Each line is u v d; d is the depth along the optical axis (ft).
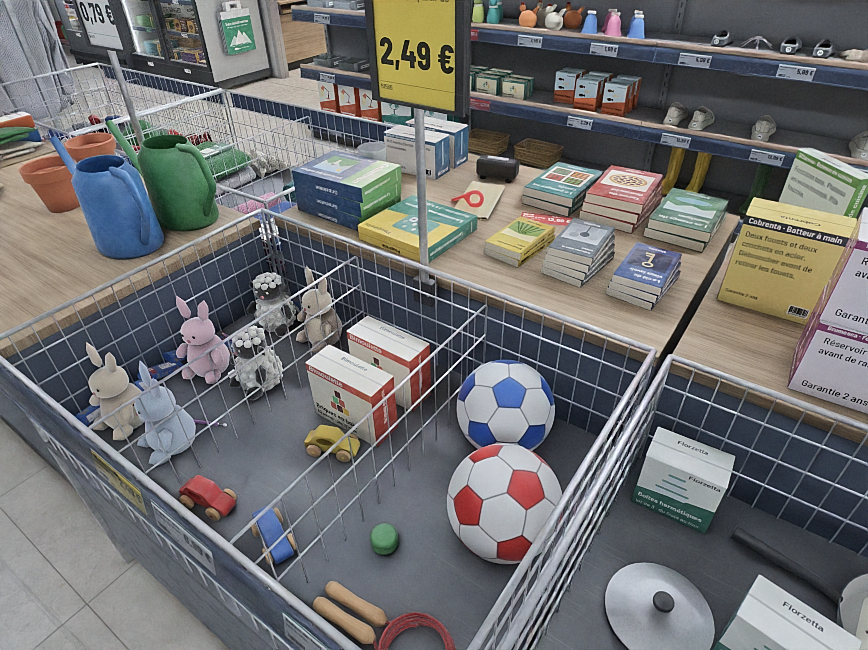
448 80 3.533
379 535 3.562
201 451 4.287
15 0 9.863
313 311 4.978
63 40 24.121
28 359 4.163
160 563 4.304
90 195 4.593
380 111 13.883
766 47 8.908
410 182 6.162
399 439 4.347
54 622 5.002
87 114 17.439
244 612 3.303
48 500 6.047
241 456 4.242
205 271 5.210
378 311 5.373
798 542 3.584
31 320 3.992
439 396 4.713
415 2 3.388
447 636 3.087
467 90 3.528
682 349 3.824
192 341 4.665
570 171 5.824
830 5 8.528
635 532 3.671
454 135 6.205
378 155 5.608
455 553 3.580
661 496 3.675
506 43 10.635
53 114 10.601
